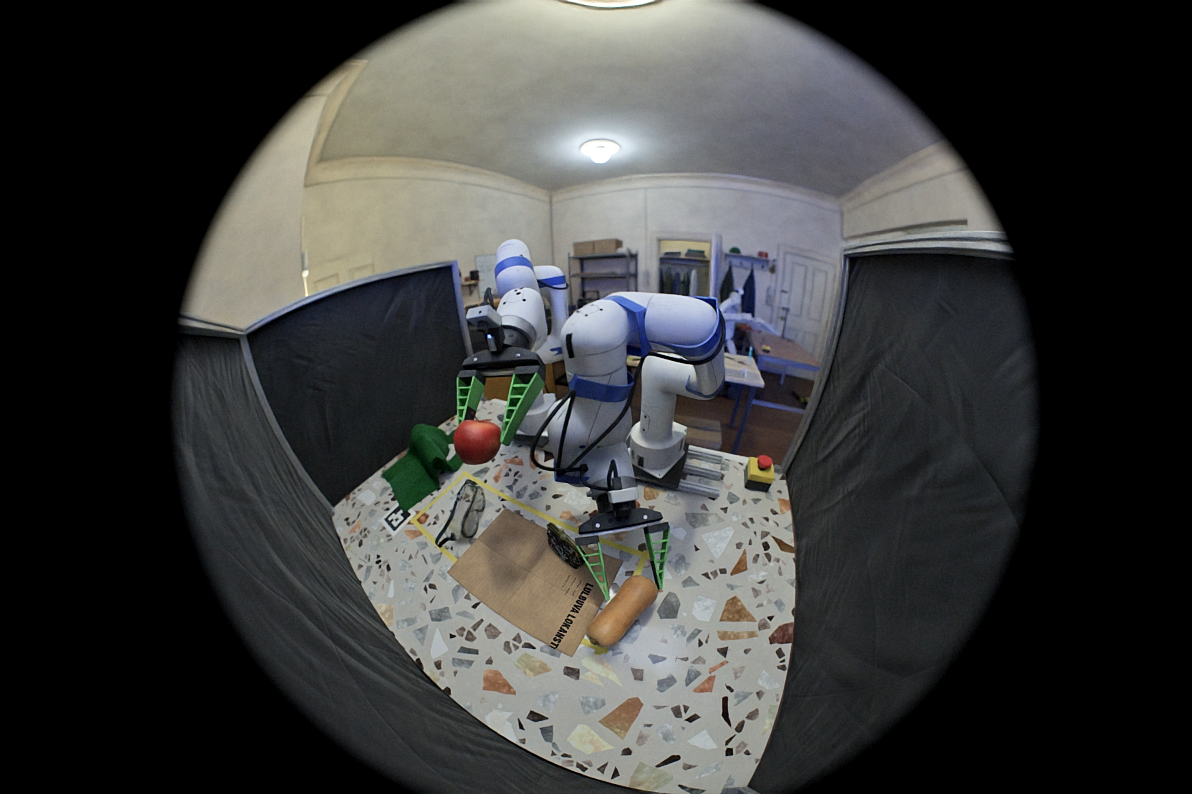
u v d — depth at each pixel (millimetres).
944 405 85
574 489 576
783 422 2280
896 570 95
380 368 560
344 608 140
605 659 244
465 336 834
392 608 248
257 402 166
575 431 322
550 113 1075
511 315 334
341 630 91
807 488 415
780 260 2666
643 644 265
